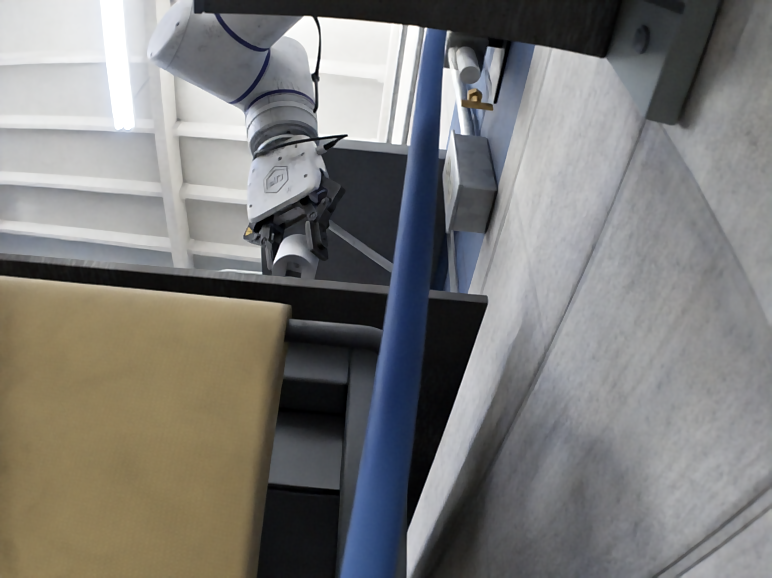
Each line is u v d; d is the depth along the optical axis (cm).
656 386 27.3
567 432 38.3
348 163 89.9
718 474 20.9
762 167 19.7
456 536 67.8
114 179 464.5
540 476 42.3
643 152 30.4
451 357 56.7
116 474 29.6
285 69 78.1
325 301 51.4
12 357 33.8
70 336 35.5
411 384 21.5
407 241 26.1
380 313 52.4
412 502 79.8
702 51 23.3
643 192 30.3
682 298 25.6
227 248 508.3
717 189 23.0
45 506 27.3
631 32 27.4
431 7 29.2
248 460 32.0
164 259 529.7
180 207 467.2
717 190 23.0
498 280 61.2
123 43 301.0
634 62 27.1
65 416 31.5
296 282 50.3
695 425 23.3
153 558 26.8
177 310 38.3
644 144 30.3
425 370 58.1
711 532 20.6
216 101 412.4
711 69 23.2
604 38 29.9
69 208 490.0
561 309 42.0
